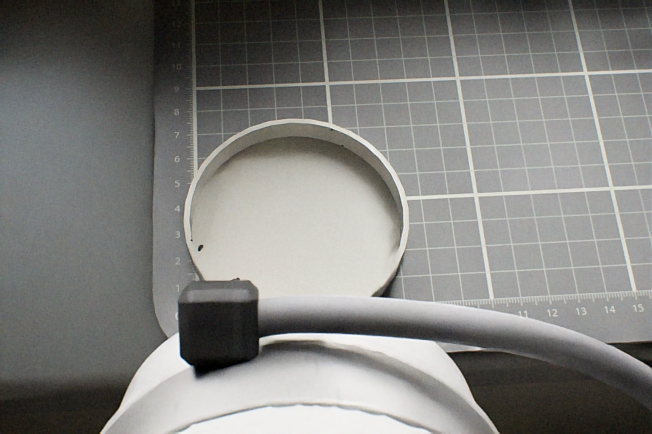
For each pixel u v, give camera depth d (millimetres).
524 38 380
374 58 373
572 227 345
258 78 367
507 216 346
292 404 133
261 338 154
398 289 332
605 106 368
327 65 371
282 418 128
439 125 361
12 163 351
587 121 365
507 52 377
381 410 134
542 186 352
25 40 374
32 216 342
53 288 330
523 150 358
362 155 351
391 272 323
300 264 333
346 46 375
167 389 148
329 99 364
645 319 331
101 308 328
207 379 144
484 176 353
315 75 369
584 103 368
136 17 381
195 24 377
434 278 335
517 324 151
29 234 339
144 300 330
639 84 373
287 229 339
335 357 147
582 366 155
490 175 353
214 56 371
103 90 365
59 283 331
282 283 330
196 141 354
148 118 361
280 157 351
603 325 329
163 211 342
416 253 338
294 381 139
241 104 362
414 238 341
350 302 148
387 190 347
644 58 378
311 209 343
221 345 145
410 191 349
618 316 331
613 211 349
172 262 333
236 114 360
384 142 357
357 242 338
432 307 149
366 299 149
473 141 359
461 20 383
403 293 332
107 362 320
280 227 339
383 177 347
